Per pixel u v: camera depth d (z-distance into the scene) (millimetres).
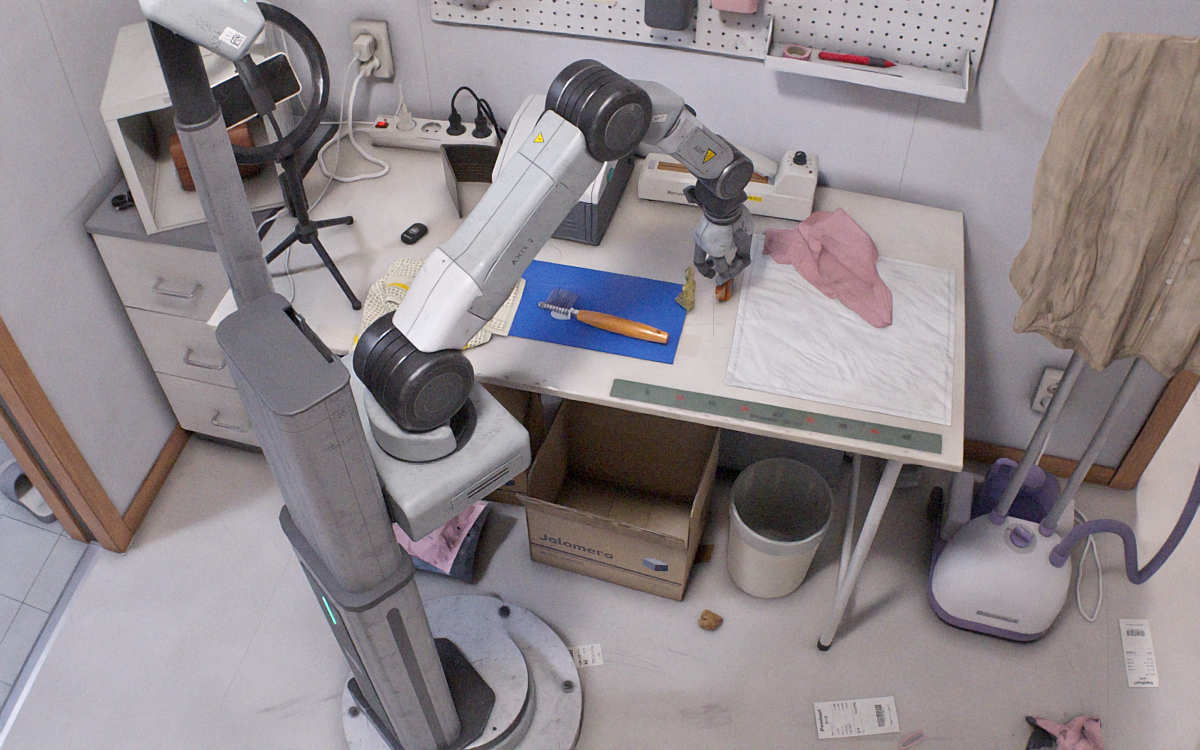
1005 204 1814
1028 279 1455
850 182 1885
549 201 1190
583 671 2059
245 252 1148
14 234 1721
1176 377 1978
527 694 1890
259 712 2006
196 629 2131
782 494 2160
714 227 1527
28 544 2274
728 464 2385
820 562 2205
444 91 1976
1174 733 1874
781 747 1934
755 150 1891
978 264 1939
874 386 1565
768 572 2056
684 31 1716
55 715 1987
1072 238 1365
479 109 1909
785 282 1718
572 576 2205
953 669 2020
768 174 1779
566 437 2265
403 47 1918
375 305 1672
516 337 1654
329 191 1915
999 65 1605
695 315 1675
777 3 1625
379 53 1905
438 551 2133
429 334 1207
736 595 2161
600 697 2020
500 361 1621
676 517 2286
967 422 2285
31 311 1813
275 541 2277
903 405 1539
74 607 2163
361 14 1880
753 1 1564
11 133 1650
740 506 2146
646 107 1186
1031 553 1946
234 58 922
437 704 1659
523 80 1909
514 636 2064
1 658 2072
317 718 1998
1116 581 2127
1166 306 1401
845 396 1554
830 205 1849
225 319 1134
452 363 1224
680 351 1625
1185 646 2004
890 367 1589
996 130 1703
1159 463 2333
